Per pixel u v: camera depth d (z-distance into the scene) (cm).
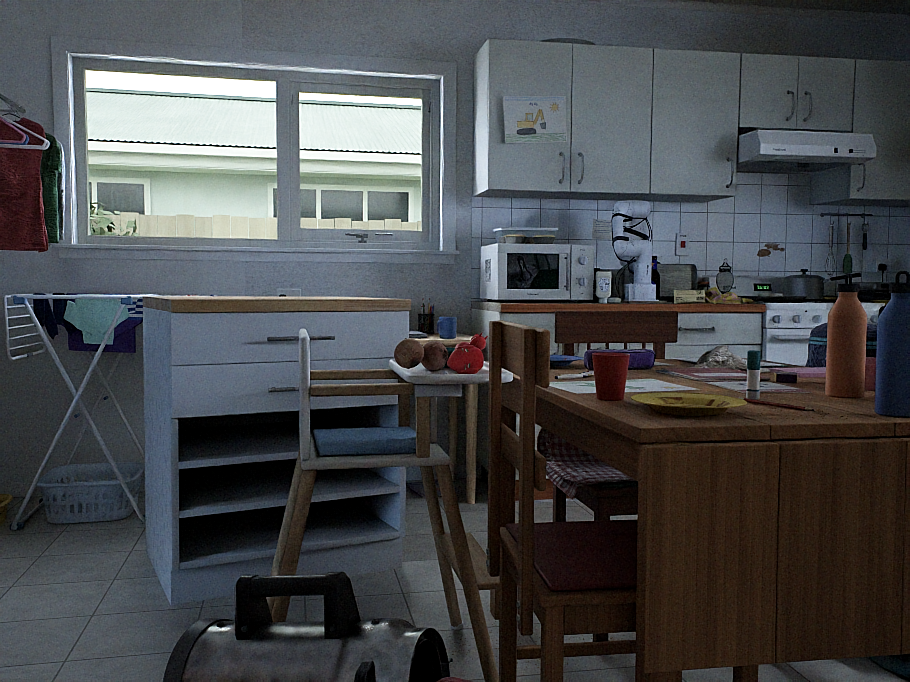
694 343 383.4
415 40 409.8
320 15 400.5
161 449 268.5
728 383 193.8
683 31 435.9
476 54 408.6
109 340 347.4
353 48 404.4
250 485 285.9
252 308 256.0
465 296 422.3
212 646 154.4
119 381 393.0
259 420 322.8
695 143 405.6
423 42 410.6
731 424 137.4
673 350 381.6
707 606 134.1
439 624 242.8
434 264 418.2
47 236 359.8
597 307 370.8
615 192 399.4
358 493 279.3
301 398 187.4
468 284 422.2
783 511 135.7
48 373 387.0
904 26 459.8
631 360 225.1
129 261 390.7
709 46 439.2
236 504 261.2
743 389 182.6
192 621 244.7
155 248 389.2
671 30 434.6
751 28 443.0
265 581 155.2
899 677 214.2
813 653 138.2
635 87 398.1
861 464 137.8
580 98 393.2
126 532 331.9
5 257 380.6
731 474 133.5
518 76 386.9
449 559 212.7
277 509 314.5
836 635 138.8
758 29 443.8
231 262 399.4
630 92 397.8
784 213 452.4
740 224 447.9
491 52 383.9
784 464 135.2
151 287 393.2
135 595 265.1
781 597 136.5
